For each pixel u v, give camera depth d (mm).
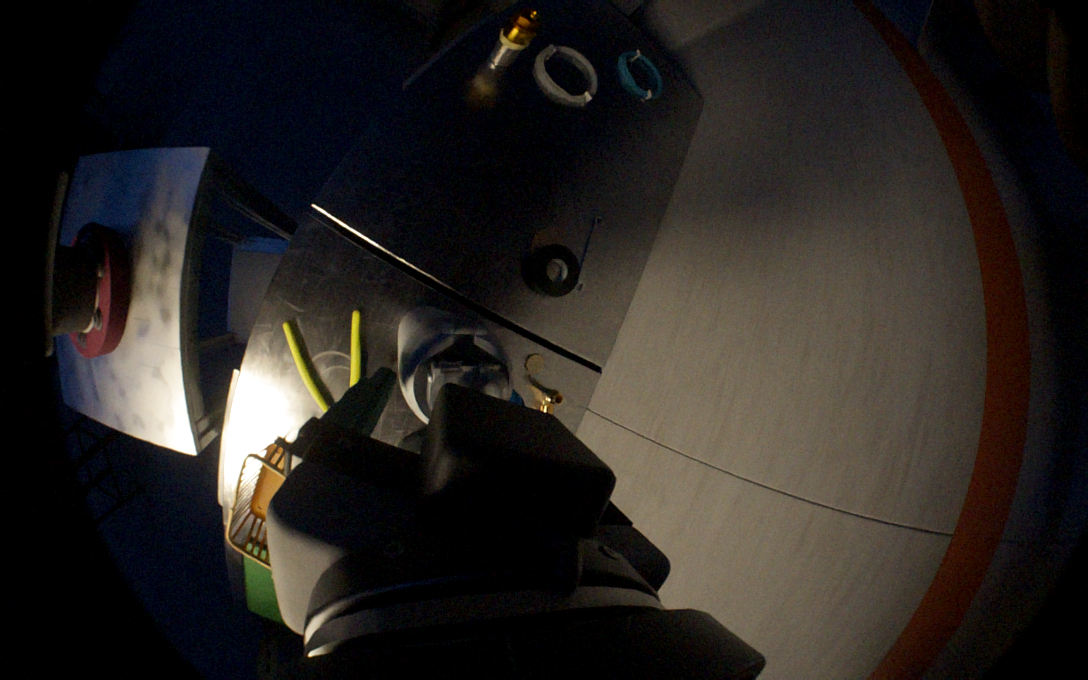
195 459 439
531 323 442
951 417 131
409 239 341
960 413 124
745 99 581
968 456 101
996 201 125
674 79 639
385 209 321
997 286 120
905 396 178
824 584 142
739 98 601
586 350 498
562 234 469
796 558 178
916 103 232
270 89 642
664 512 308
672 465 338
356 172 294
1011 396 82
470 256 389
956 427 123
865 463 181
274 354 238
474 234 391
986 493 68
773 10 693
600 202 510
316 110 814
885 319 223
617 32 532
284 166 771
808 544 178
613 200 526
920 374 173
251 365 216
